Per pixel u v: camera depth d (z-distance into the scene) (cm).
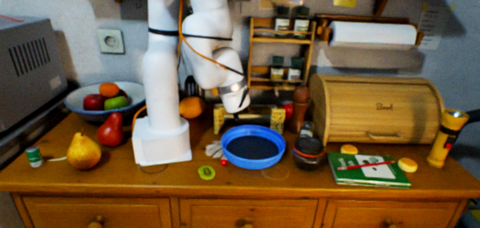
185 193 63.6
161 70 61.5
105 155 71.8
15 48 72.5
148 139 66.2
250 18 91.0
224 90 66.5
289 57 99.0
